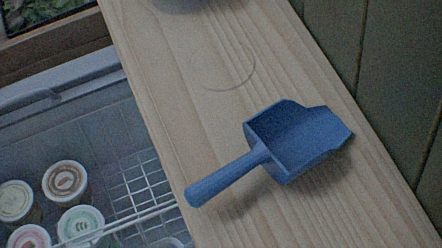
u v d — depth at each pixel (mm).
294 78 665
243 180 602
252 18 718
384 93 569
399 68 519
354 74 625
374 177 592
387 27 512
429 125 503
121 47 709
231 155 618
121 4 749
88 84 1147
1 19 1287
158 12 735
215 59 688
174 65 688
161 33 716
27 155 1228
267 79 667
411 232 557
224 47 696
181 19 726
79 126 1209
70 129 1221
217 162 615
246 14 722
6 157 1206
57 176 1219
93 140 1277
